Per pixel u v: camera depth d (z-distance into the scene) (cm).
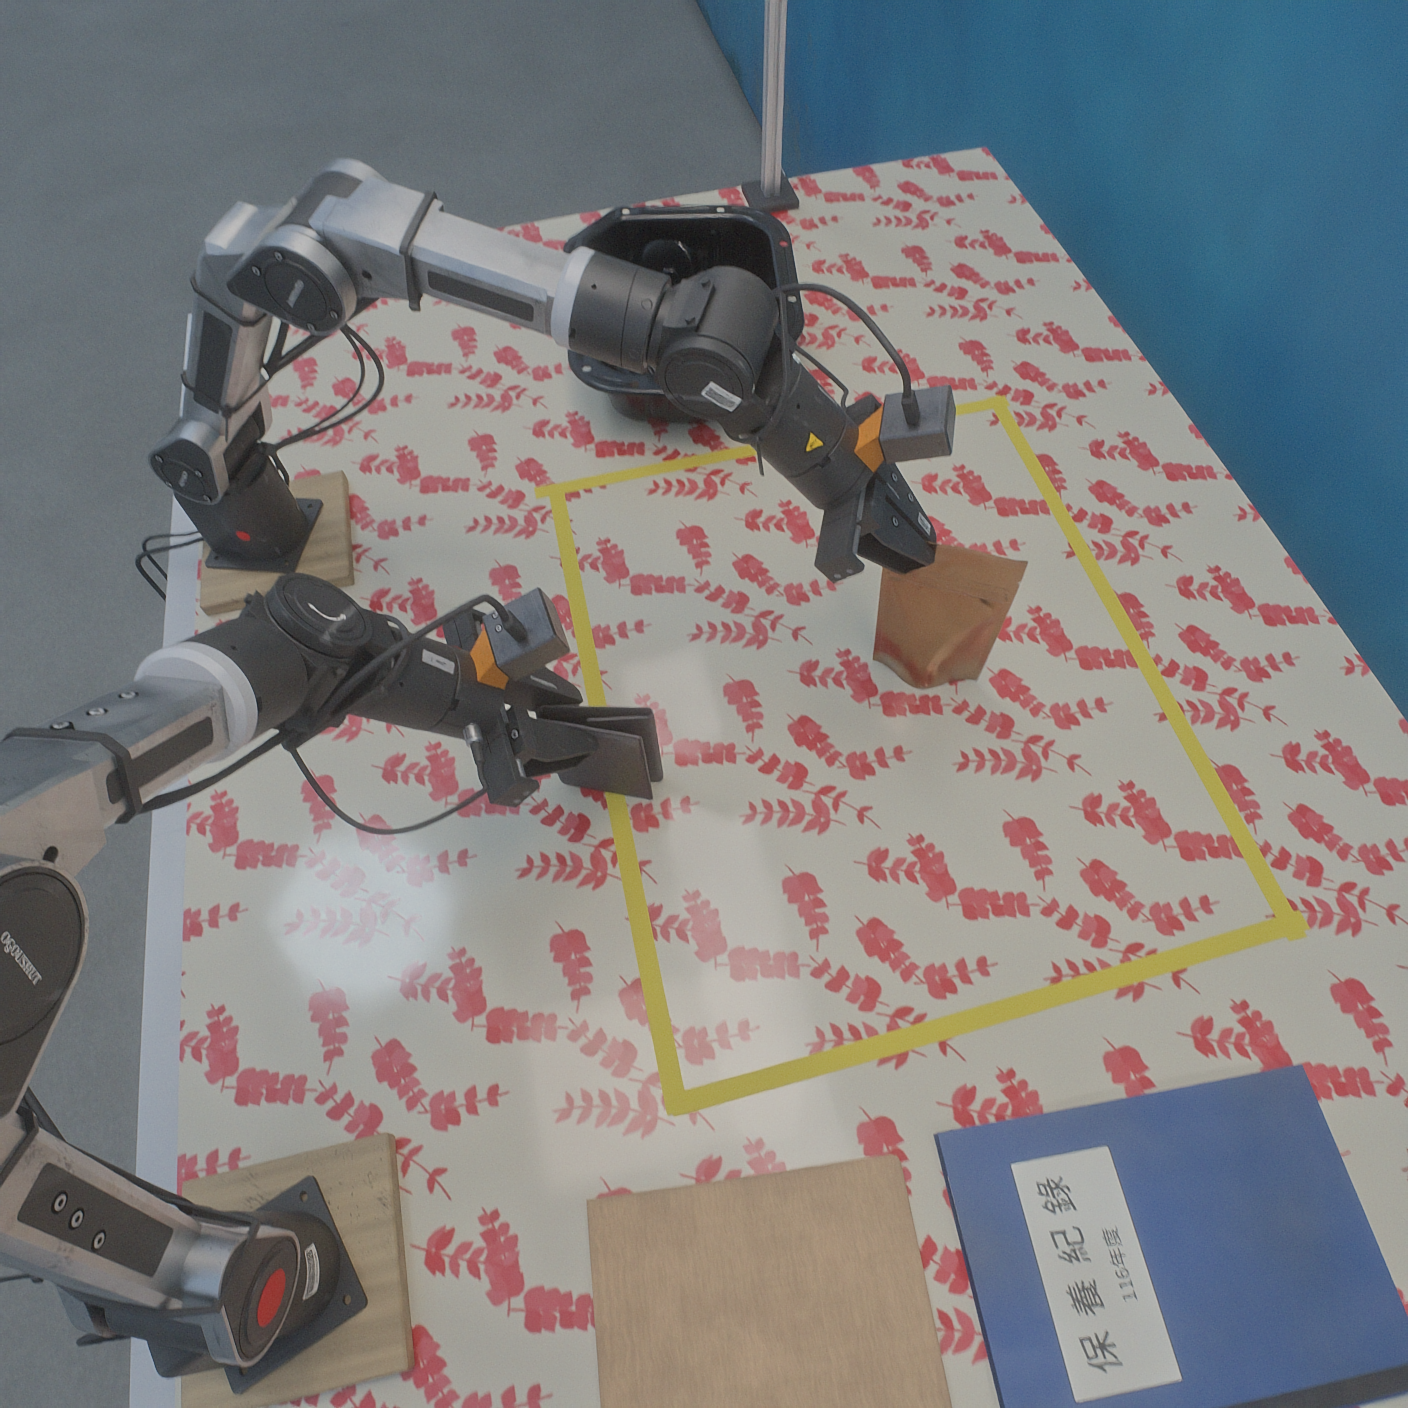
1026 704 77.9
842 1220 58.8
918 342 101.2
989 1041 64.4
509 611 54.6
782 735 77.1
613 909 70.1
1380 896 68.6
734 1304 56.6
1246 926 67.8
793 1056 64.3
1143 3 100.6
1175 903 68.9
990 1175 58.9
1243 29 88.0
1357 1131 60.6
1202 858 70.6
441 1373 55.5
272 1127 62.9
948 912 69.1
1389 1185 58.8
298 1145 62.3
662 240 102.8
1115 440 93.0
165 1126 63.3
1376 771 73.8
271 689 44.0
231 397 67.8
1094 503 88.8
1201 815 72.4
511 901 70.6
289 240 51.8
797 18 211.0
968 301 104.5
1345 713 76.5
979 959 67.3
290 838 73.8
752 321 53.3
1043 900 69.4
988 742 76.2
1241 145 91.9
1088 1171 58.8
